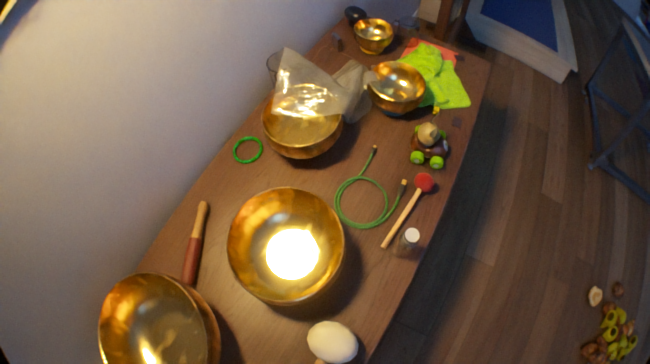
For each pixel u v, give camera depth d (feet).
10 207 0.848
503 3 5.757
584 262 3.573
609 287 3.291
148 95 1.519
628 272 3.322
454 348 3.265
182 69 1.667
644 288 3.063
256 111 2.460
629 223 3.748
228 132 2.428
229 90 2.188
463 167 4.454
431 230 1.944
